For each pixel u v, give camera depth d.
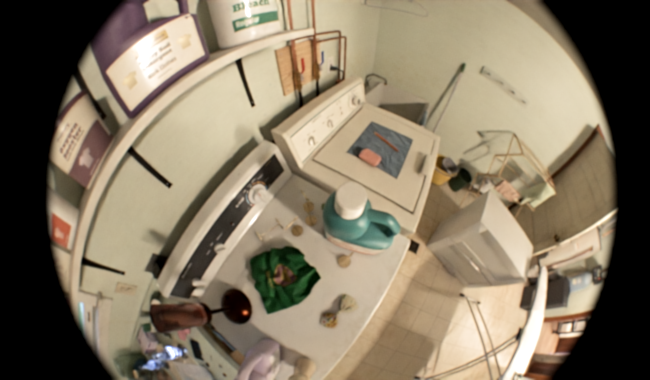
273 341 0.359
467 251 0.928
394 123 0.849
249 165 0.506
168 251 0.430
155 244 0.360
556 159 0.464
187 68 0.151
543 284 0.297
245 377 0.165
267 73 0.514
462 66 0.767
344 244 0.460
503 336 0.662
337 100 0.723
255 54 0.409
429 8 0.516
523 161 0.863
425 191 0.638
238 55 0.189
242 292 0.442
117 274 0.165
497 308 0.907
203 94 0.346
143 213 0.292
